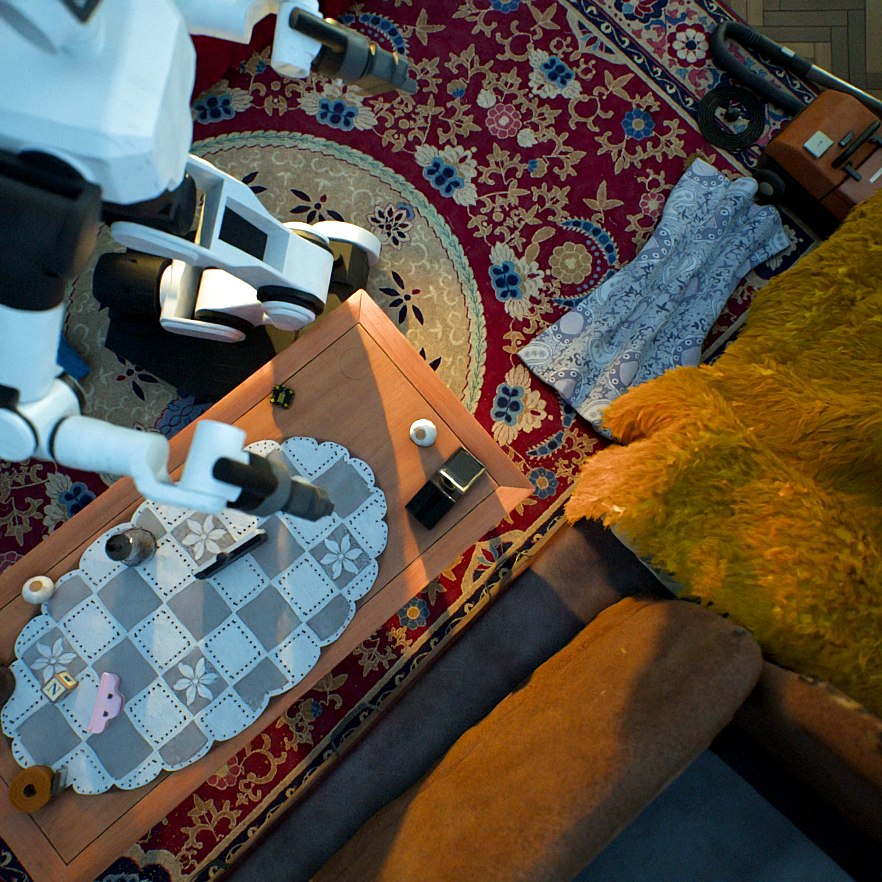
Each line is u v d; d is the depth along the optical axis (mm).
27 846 1418
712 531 1397
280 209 2139
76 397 1029
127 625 1480
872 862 1141
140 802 1436
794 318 1715
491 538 2033
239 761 1928
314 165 2162
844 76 2274
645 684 1168
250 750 1933
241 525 1513
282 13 1202
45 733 1447
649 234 2173
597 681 1267
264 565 1507
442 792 1305
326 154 2168
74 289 2083
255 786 1921
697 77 2249
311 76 2200
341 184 2157
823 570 1279
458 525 1533
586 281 2146
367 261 1984
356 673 1970
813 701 1006
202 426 979
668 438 1445
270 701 1471
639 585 1657
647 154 2208
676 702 1090
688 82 2245
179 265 1758
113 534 1501
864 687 1267
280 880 1545
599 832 1033
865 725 945
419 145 2183
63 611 1479
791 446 1514
